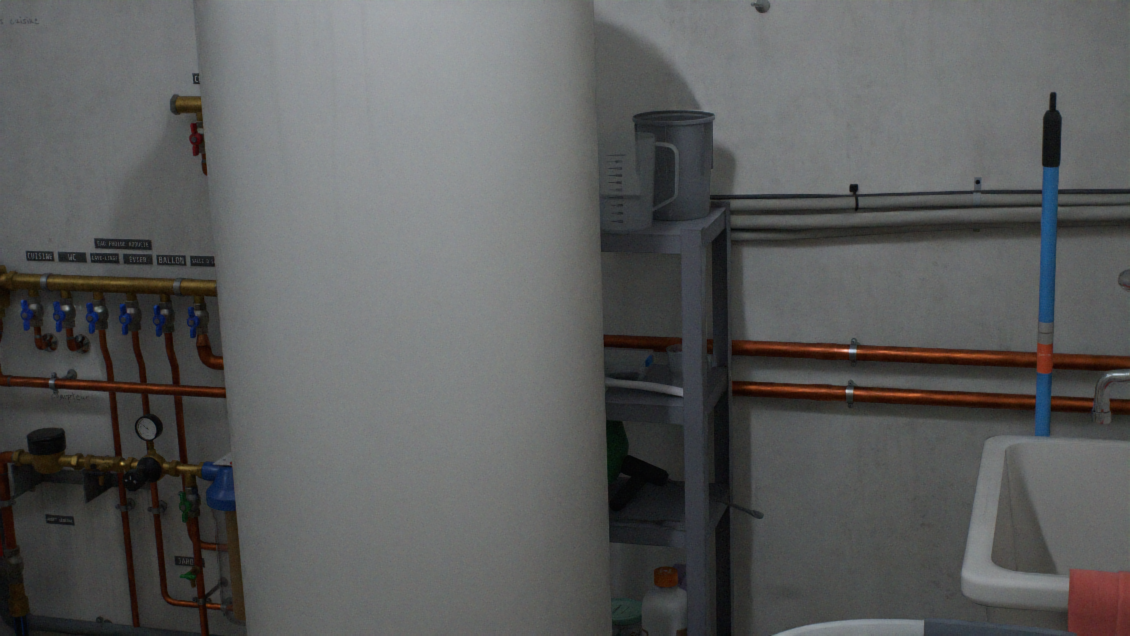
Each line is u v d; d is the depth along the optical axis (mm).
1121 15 2847
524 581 2378
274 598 2422
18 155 3491
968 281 3026
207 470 3419
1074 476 2542
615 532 2973
